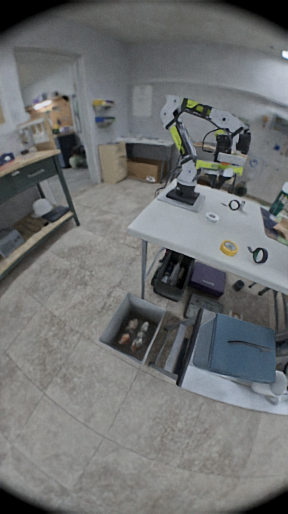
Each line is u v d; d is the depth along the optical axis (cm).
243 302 106.2
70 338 83.8
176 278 118.7
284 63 63.1
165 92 173.0
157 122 218.8
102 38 82.9
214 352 30.6
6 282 105.5
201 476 33.1
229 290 113.5
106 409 59.5
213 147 184.3
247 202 71.1
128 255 134.1
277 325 64.6
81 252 133.8
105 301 103.4
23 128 86.2
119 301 103.9
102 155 209.6
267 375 25.7
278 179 195.4
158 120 215.4
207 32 65.0
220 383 35.8
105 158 212.0
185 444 47.5
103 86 143.8
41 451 36.5
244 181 230.4
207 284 106.9
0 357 67.0
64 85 198.2
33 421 47.4
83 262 126.0
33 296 100.3
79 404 59.4
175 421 56.5
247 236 49.8
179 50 110.1
